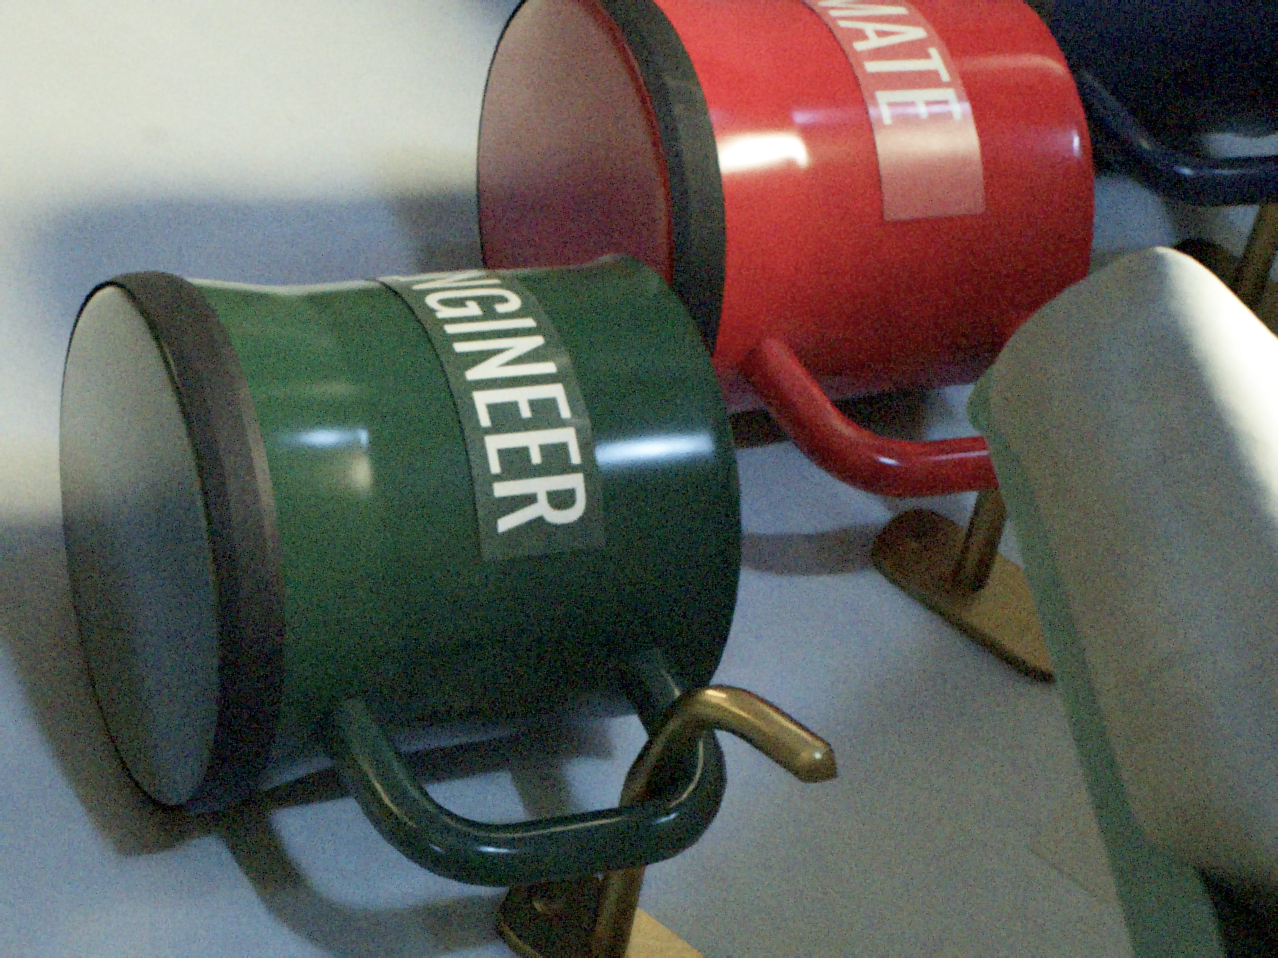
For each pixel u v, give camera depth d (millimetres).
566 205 586
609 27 558
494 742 570
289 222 646
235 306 501
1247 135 691
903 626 602
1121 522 123
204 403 483
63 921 533
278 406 488
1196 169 624
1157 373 131
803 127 559
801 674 591
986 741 587
